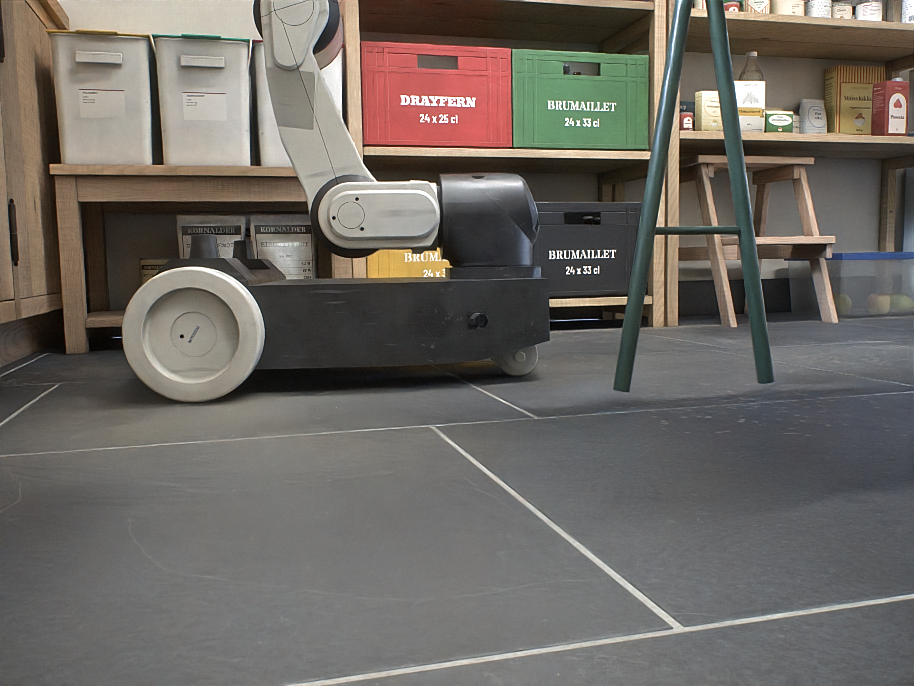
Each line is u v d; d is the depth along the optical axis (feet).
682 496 2.325
